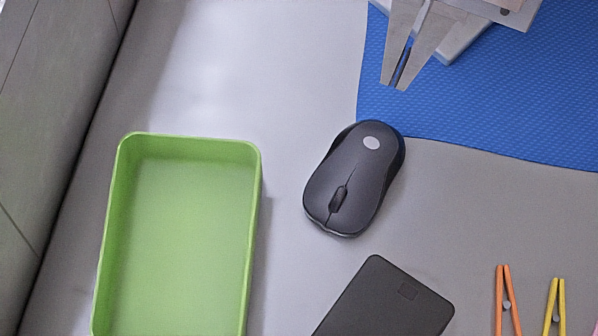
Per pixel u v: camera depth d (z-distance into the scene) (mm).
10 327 846
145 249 877
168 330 854
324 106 925
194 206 890
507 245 884
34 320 859
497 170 906
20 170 784
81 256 878
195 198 893
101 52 907
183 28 950
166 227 884
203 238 881
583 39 950
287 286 871
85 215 890
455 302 867
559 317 851
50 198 870
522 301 867
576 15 958
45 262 876
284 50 943
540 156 910
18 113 751
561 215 893
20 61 730
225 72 936
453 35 934
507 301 856
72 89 856
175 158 900
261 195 897
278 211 892
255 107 925
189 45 945
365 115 921
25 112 765
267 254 880
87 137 915
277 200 896
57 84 818
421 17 940
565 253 881
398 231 887
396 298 851
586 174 906
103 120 920
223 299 863
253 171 899
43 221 867
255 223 851
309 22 953
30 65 751
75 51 840
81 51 854
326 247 882
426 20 760
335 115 922
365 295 852
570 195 899
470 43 942
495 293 869
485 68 938
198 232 883
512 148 912
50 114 819
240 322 809
